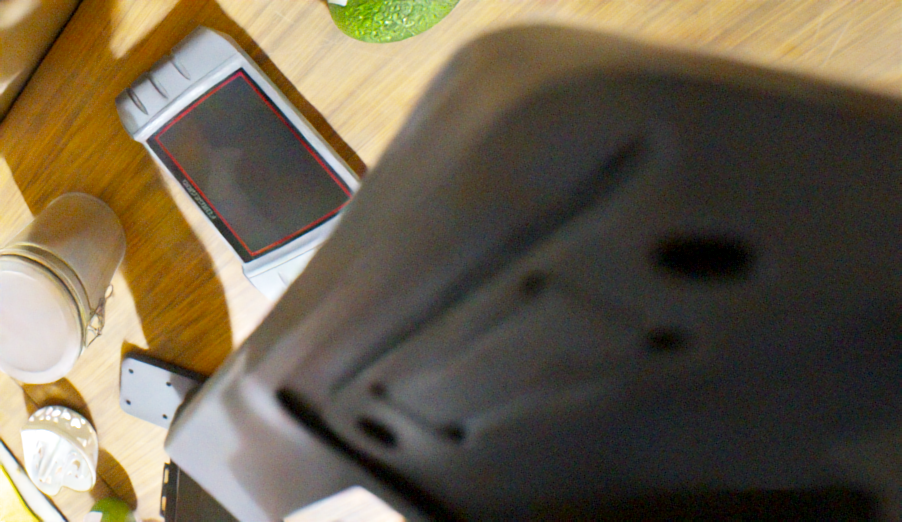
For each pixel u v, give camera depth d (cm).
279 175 28.5
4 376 46.3
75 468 41.2
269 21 30.6
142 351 38.8
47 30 35.6
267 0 30.5
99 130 37.4
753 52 21.7
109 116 36.8
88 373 41.7
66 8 35.6
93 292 27.9
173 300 36.8
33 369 26.4
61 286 24.8
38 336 26.0
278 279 29.3
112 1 35.2
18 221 42.5
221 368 5.9
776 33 21.3
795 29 21.1
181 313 36.7
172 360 37.7
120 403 39.4
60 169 39.6
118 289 38.9
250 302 34.1
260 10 30.8
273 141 28.3
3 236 43.5
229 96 29.0
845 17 20.4
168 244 36.3
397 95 28.1
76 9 37.7
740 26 21.8
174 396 37.0
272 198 28.9
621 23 23.5
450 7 20.9
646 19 23.1
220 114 29.5
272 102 28.0
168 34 33.7
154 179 35.9
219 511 24.4
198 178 30.7
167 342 37.7
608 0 23.6
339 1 24.6
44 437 44.5
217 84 29.2
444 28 26.6
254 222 29.6
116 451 41.6
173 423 8.1
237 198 29.8
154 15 33.9
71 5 36.1
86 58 36.9
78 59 37.2
